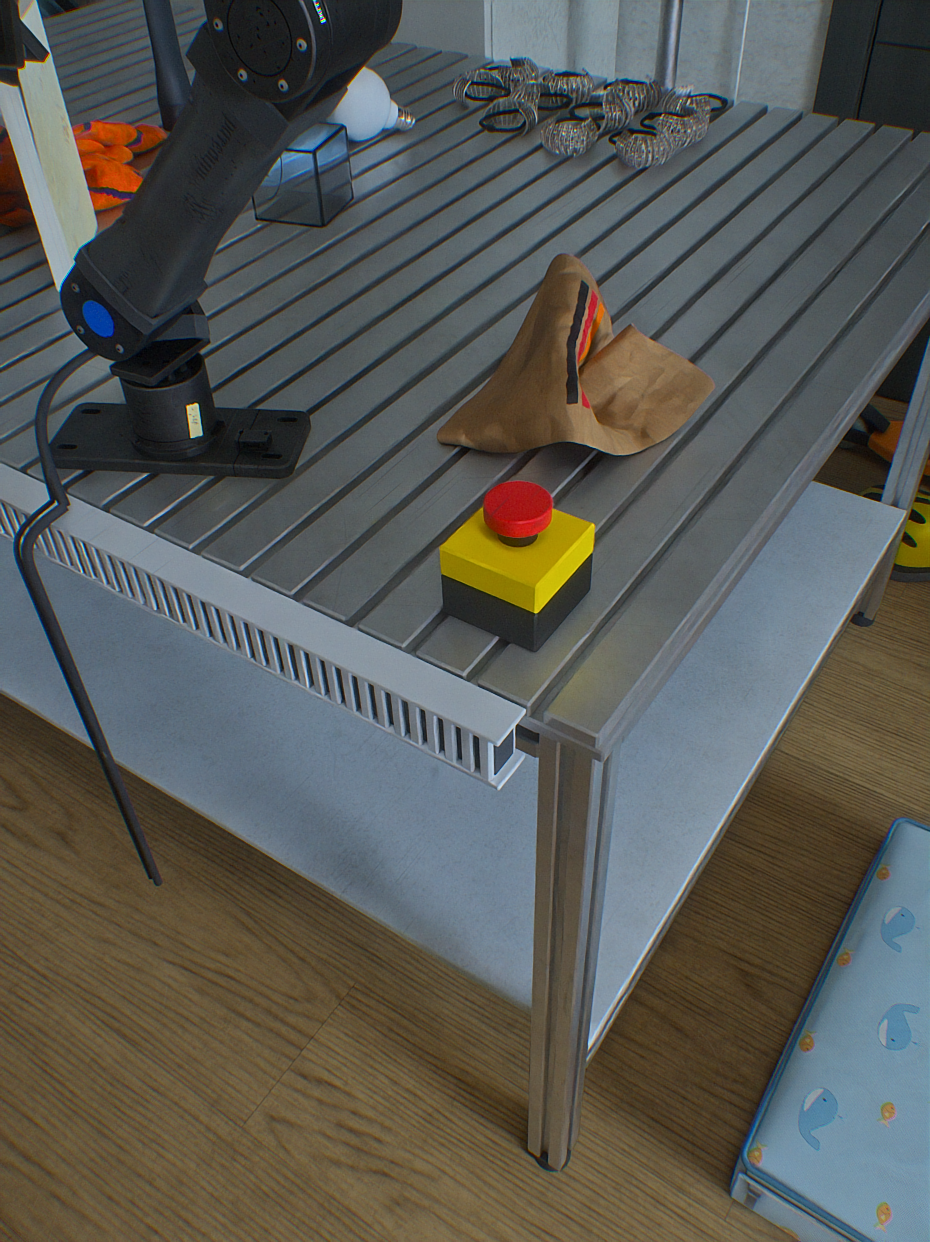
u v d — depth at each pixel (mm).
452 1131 1114
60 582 1417
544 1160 1071
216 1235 1049
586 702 604
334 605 669
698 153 1200
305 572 693
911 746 1468
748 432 795
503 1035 1187
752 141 1222
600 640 641
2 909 1323
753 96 1903
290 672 677
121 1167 1097
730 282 971
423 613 661
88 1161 1103
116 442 791
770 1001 1207
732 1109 1122
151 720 1234
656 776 1154
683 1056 1164
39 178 924
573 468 768
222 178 597
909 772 1436
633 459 774
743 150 1203
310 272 1011
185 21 1663
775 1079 1064
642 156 1198
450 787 1151
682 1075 1149
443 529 724
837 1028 1089
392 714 642
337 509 741
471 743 607
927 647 1605
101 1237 1050
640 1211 1053
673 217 1080
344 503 746
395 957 1260
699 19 1877
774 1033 1180
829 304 935
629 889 1053
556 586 619
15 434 831
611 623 667
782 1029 1183
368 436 806
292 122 554
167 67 1256
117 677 1286
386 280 994
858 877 1320
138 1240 1047
